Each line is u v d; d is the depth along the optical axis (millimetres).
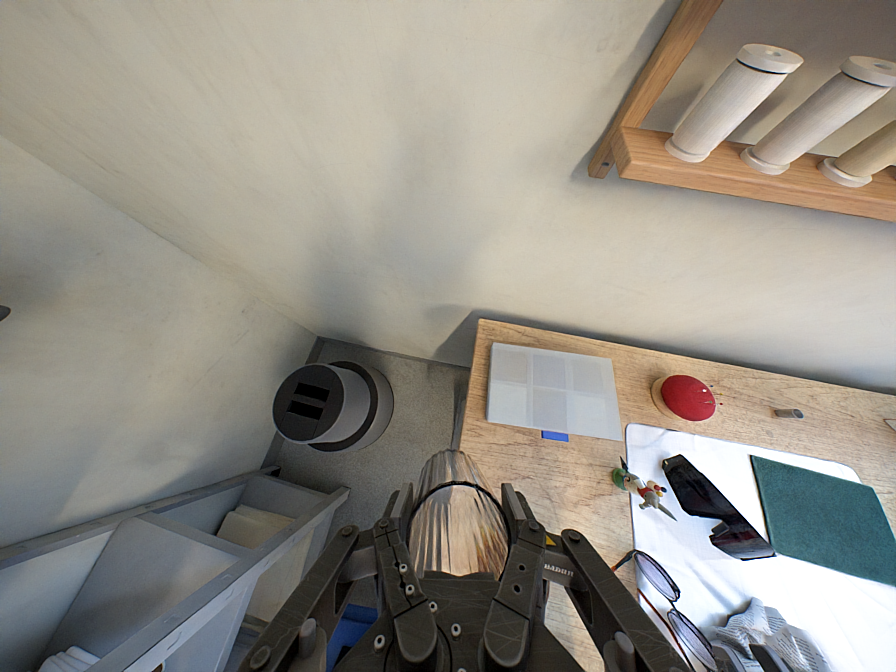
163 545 458
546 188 215
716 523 288
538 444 337
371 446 994
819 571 264
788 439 329
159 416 531
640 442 333
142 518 481
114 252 413
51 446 375
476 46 138
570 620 255
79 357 393
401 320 658
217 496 719
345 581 97
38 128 263
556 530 292
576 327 469
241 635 577
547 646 61
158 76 186
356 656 60
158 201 359
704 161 129
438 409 1057
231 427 735
